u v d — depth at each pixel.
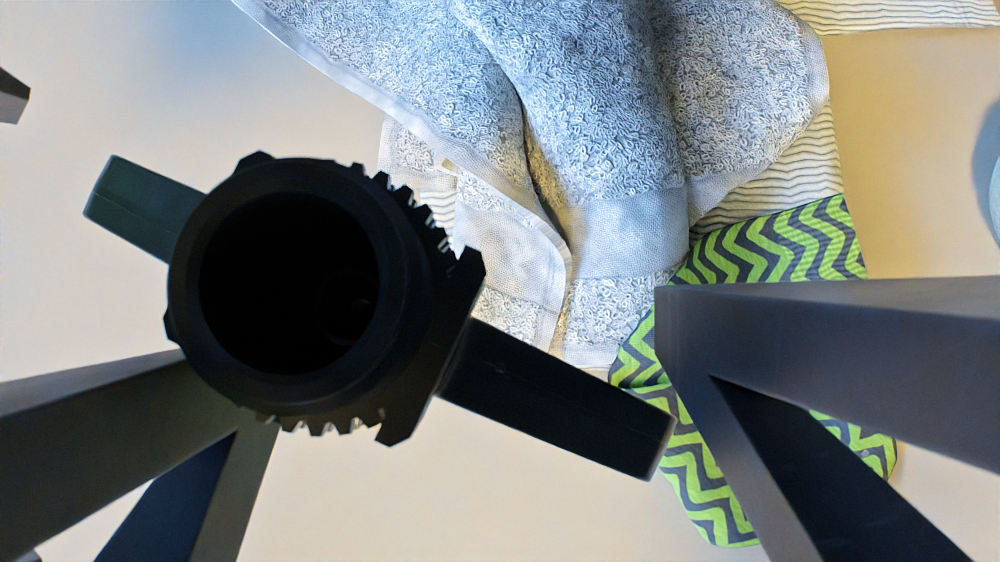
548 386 0.091
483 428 0.327
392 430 0.071
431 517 0.321
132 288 0.339
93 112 0.354
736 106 0.316
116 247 0.343
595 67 0.291
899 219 0.339
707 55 0.323
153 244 0.092
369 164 0.347
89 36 0.361
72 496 0.053
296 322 0.084
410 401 0.071
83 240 0.343
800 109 0.309
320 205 0.064
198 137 0.351
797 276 0.317
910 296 0.056
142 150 0.350
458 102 0.303
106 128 0.353
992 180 0.319
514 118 0.305
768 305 0.070
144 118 0.353
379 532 0.320
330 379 0.057
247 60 0.357
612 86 0.292
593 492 0.322
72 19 0.363
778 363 0.069
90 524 0.322
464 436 0.326
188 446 0.073
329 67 0.347
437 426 0.327
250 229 0.065
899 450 0.322
